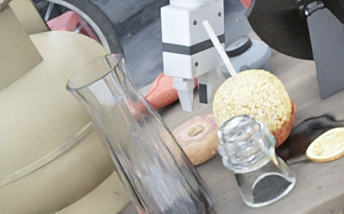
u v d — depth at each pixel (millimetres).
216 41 913
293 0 971
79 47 982
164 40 971
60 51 965
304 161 893
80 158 936
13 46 926
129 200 1016
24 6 1045
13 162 918
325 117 952
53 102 920
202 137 1001
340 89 986
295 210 824
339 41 980
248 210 867
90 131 937
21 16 1060
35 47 945
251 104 911
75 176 941
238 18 4279
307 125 958
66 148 924
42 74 935
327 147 886
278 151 939
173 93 1185
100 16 2855
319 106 982
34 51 943
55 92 924
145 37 4777
